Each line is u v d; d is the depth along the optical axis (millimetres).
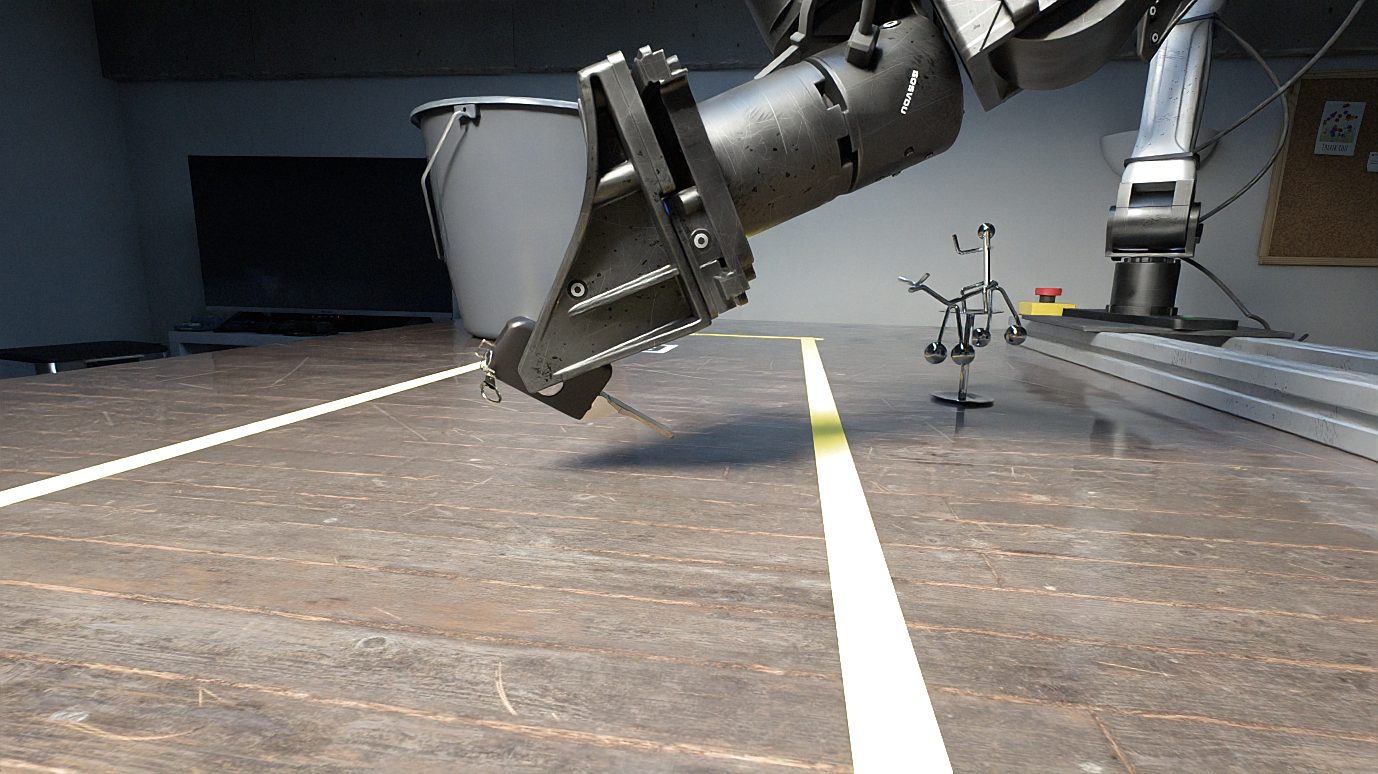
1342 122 1780
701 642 164
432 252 1996
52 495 254
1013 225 1961
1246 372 450
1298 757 129
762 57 1930
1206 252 1898
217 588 185
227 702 138
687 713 138
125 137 2340
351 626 168
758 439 365
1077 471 318
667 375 581
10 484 266
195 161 1999
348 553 210
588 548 218
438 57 2071
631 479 290
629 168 236
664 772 121
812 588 194
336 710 136
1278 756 129
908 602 187
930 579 201
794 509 258
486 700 140
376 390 480
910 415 438
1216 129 1836
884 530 239
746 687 147
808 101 243
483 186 738
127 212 2362
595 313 258
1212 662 161
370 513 244
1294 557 224
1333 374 390
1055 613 182
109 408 403
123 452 313
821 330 1083
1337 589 201
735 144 240
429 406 430
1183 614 184
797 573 203
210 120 2279
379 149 2208
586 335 260
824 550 220
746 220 255
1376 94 1757
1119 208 709
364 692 142
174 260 2404
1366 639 173
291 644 159
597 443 349
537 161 729
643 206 250
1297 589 200
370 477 285
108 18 2211
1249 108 1815
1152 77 691
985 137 1927
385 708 137
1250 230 1871
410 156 2197
